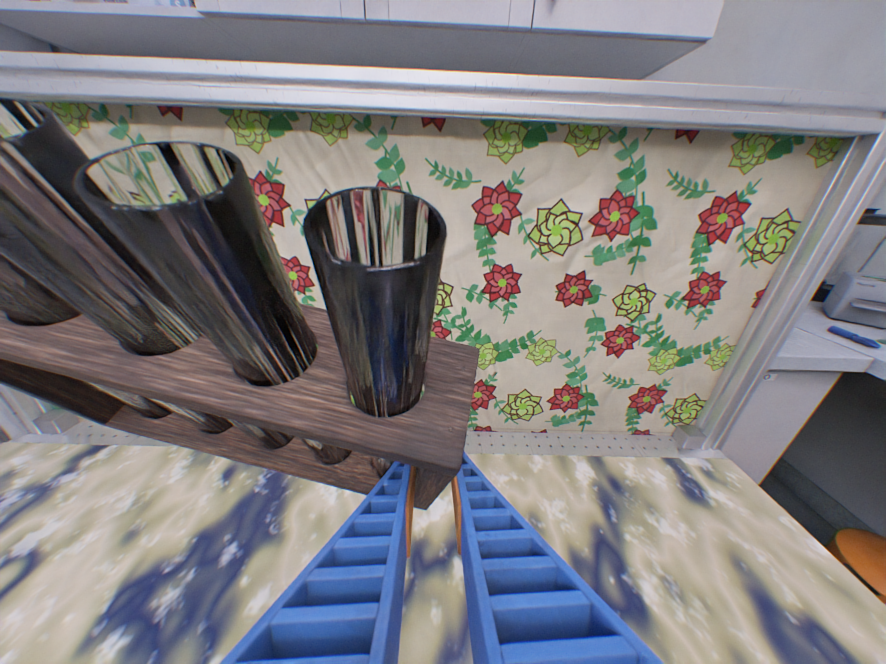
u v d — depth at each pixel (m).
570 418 0.631
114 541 0.421
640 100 0.366
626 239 0.469
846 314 0.886
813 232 0.449
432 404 0.083
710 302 0.517
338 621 0.055
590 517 0.480
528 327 0.536
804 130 0.380
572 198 0.442
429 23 0.697
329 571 0.065
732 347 0.557
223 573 0.392
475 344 0.551
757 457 0.865
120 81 0.355
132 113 0.393
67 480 0.503
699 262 0.486
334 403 0.079
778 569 0.420
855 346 0.738
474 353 0.095
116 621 0.345
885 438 1.091
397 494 0.101
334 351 0.088
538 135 0.407
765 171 0.428
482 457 0.581
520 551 0.076
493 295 0.509
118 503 0.471
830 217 0.423
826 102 0.360
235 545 0.423
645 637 0.350
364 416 0.078
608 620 0.054
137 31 0.776
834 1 0.894
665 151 0.416
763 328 0.507
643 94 0.356
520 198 0.442
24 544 0.413
